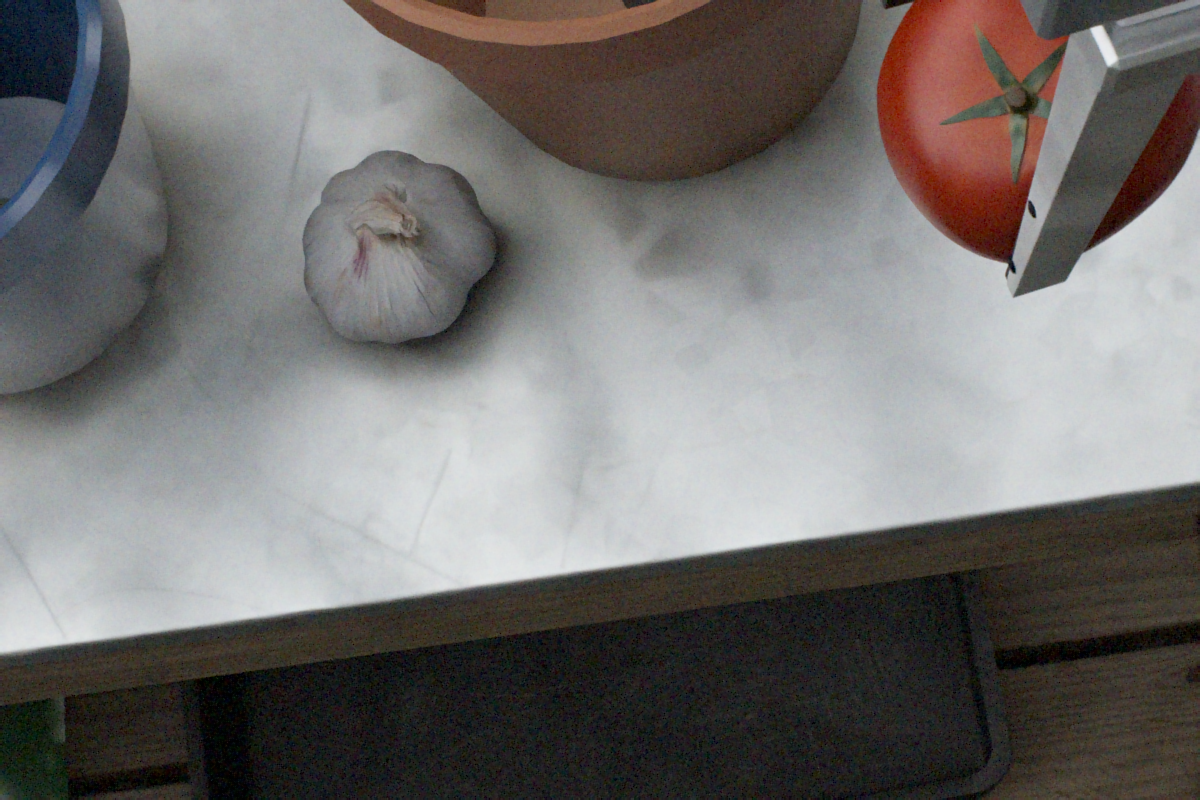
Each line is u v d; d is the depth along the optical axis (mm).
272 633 903
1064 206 626
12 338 873
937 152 665
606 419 888
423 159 924
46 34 909
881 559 888
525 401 894
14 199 811
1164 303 869
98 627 896
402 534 888
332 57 940
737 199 902
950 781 1352
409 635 1000
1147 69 561
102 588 899
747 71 834
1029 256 648
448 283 877
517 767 1443
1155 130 657
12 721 1442
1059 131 604
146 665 1006
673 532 874
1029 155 658
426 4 785
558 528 880
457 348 903
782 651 1437
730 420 881
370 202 871
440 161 922
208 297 922
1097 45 560
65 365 913
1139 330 868
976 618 1373
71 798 1481
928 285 883
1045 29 548
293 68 941
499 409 895
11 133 942
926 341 878
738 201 901
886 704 1421
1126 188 661
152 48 952
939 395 872
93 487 910
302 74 940
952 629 1426
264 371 911
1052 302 875
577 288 902
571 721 1445
